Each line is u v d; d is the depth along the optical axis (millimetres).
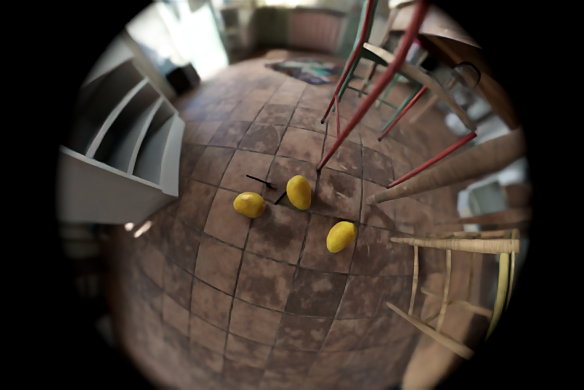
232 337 282
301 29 918
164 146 390
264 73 849
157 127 446
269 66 875
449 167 120
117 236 335
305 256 412
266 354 262
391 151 579
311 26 846
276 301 356
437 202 497
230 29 664
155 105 296
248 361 236
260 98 675
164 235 394
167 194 385
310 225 445
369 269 395
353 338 291
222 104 665
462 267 343
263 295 361
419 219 460
